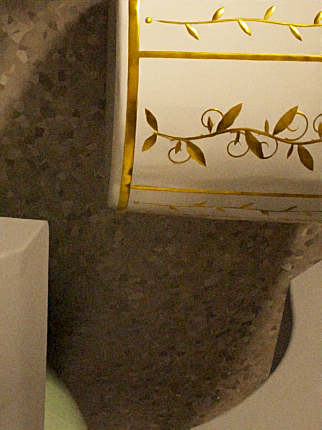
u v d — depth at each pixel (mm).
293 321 73
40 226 122
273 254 215
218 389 239
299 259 215
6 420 107
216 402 242
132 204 142
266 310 224
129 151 131
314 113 121
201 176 131
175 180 133
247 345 230
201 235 213
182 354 232
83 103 199
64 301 225
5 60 196
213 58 124
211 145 127
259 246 214
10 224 123
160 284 220
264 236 212
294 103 122
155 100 126
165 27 127
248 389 239
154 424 247
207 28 125
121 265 218
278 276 218
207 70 124
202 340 229
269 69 122
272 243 213
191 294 222
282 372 61
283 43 122
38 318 124
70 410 188
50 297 224
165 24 127
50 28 192
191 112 126
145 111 127
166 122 127
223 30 125
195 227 212
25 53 194
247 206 136
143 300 223
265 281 219
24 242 109
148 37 127
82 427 187
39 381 130
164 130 128
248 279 219
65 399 191
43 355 133
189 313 225
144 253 216
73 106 199
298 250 214
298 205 133
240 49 123
